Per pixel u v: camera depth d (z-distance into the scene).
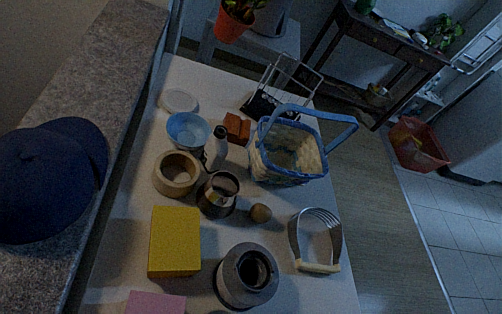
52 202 0.364
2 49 0.995
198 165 0.596
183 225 0.494
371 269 1.596
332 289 0.594
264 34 1.101
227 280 0.455
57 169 0.377
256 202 0.653
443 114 2.646
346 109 2.590
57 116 0.518
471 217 2.340
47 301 0.355
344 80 2.463
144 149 0.620
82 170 0.419
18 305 0.342
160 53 1.041
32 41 0.975
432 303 1.622
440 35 1.959
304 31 2.101
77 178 0.404
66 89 0.561
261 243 0.595
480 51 2.132
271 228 0.627
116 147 0.529
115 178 0.665
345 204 1.832
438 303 1.639
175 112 0.709
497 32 2.015
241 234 0.589
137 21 0.794
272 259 0.509
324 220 0.702
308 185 0.753
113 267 0.460
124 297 0.441
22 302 0.345
